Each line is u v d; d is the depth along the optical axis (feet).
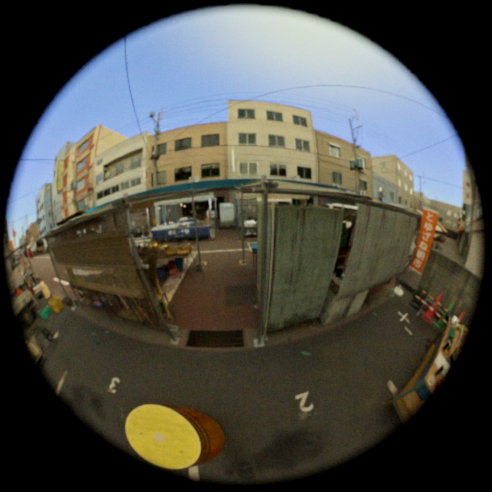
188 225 21.247
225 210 29.396
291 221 3.973
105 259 3.928
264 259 3.982
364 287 4.797
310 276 4.728
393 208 3.666
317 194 3.315
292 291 4.868
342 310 5.724
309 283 4.835
